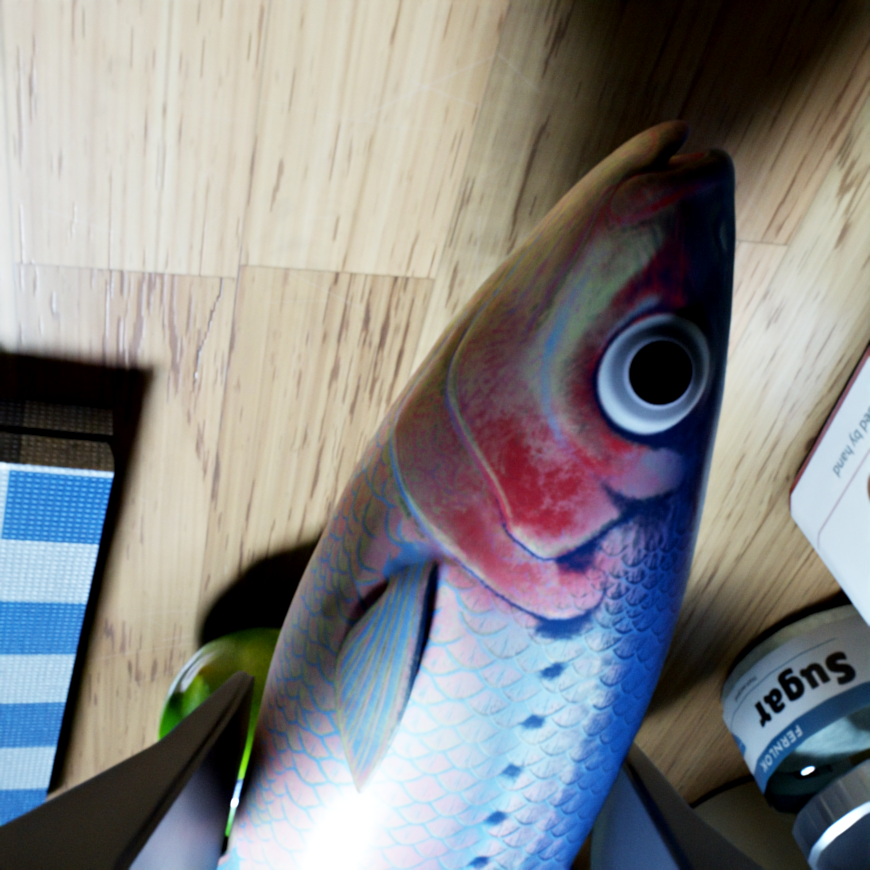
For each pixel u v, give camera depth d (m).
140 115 0.170
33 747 0.254
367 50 0.172
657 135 0.100
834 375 0.260
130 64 0.164
